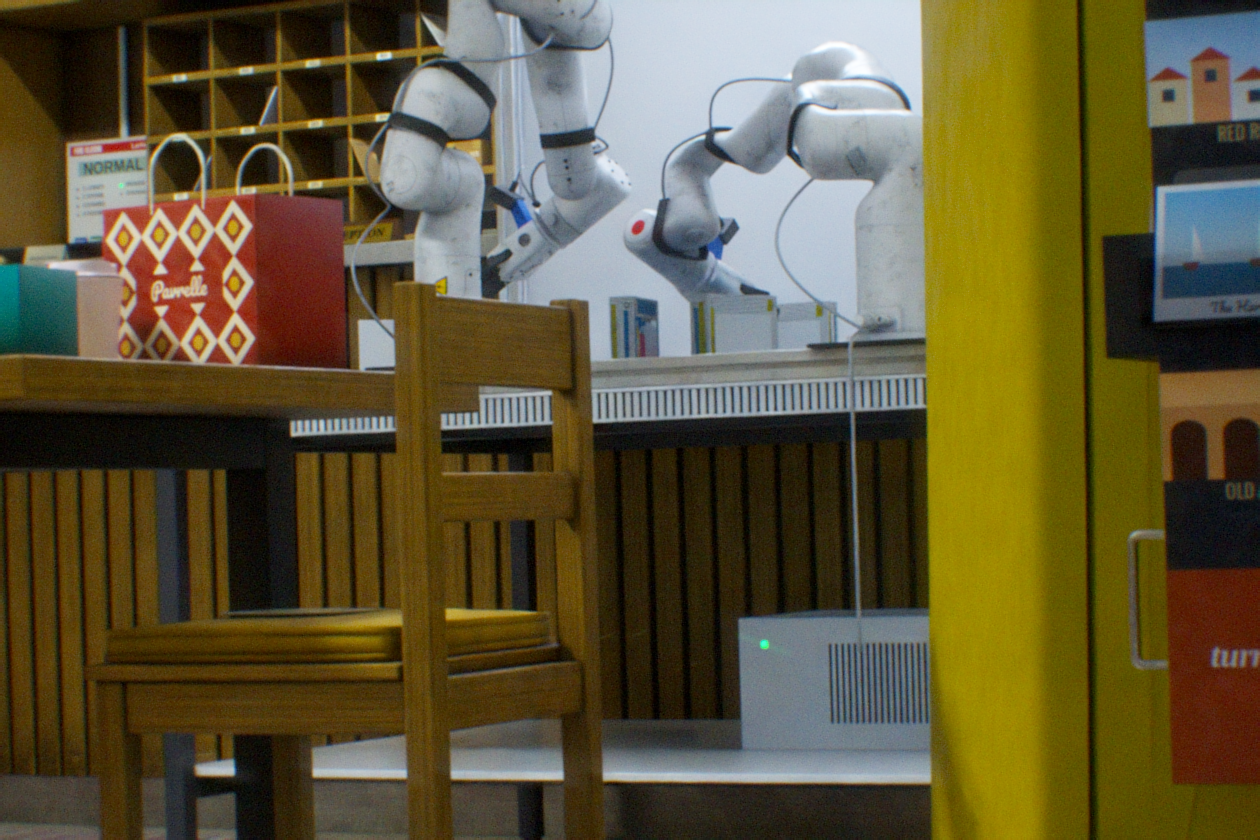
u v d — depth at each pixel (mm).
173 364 3445
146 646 3424
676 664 5888
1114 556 2889
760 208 5717
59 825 6543
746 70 5734
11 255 6978
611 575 5950
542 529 6016
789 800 5850
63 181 9381
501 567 6069
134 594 6433
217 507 6337
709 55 5766
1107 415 2894
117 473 6445
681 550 5897
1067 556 2889
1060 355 2895
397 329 3305
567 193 4982
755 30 5728
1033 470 2898
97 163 9250
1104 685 2885
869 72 4598
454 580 6097
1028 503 2902
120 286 3770
